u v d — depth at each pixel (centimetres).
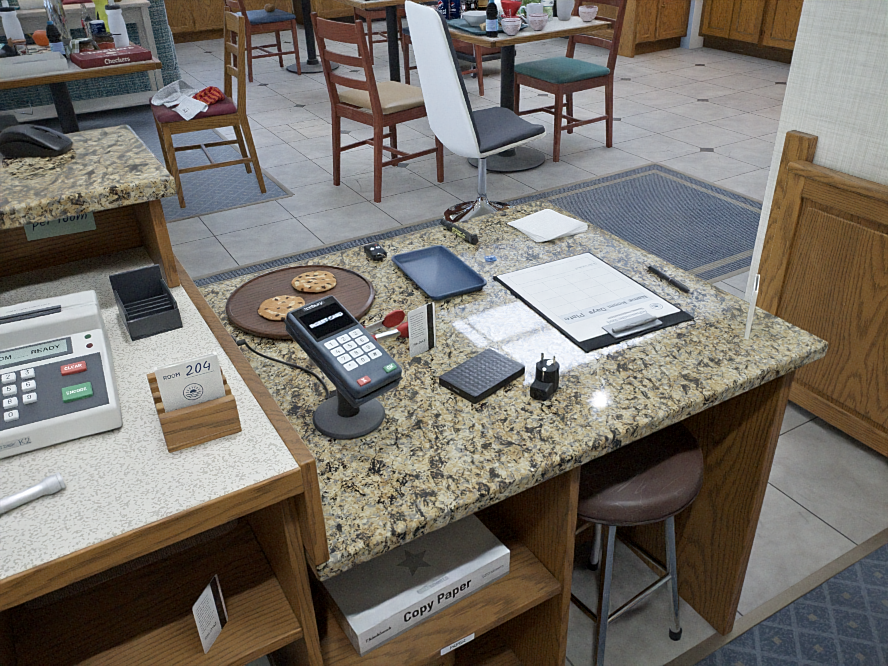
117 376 96.8
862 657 163.4
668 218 366.6
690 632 169.4
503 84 420.8
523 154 444.1
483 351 125.5
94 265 124.9
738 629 169.5
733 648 165.8
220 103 383.0
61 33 377.5
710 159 437.2
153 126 526.0
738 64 636.4
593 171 425.9
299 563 93.2
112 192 104.9
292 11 819.7
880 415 208.6
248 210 390.1
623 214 372.4
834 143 206.1
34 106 512.9
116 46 371.0
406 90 396.2
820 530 194.1
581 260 155.7
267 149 476.0
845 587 178.9
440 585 120.5
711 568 164.8
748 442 144.7
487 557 125.1
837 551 188.2
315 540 87.4
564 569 124.3
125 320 103.6
